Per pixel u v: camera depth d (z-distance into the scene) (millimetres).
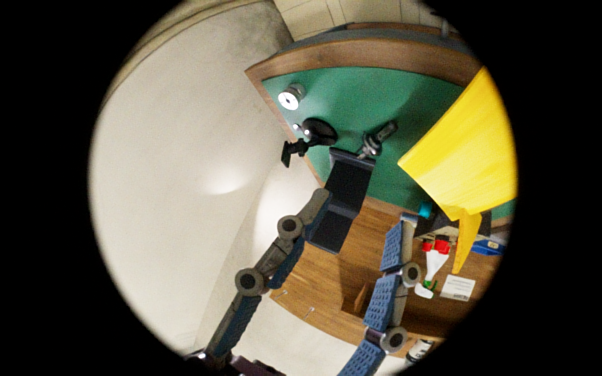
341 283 470
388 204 433
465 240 66
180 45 217
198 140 471
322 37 144
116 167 180
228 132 587
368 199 489
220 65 406
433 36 63
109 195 159
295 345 363
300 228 76
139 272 240
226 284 654
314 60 130
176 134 377
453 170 80
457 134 61
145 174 296
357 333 317
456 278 242
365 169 271
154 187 338
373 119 171
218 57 377
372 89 129
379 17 303
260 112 705
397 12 225
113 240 156
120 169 196
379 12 275
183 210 474
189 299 485
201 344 407
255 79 198
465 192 76
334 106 187
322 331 371
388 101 131
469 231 70
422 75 76
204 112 449
